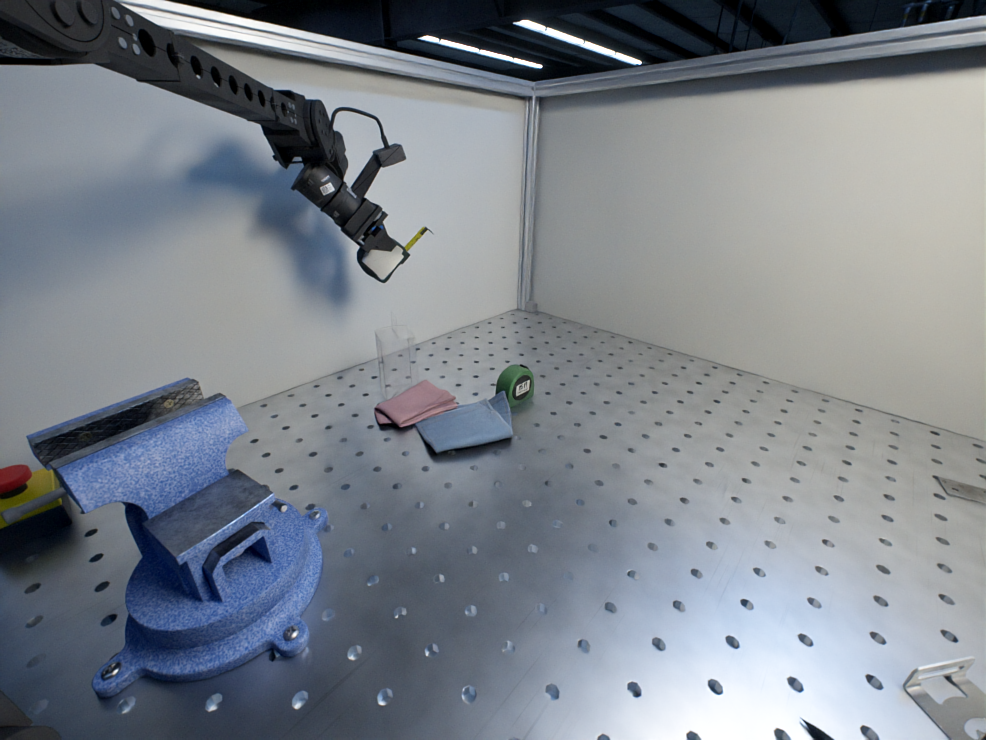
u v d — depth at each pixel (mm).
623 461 634
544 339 1071
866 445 676
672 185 906
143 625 353
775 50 704
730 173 825
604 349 1016
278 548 424
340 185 663
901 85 638
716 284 902
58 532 505
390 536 504
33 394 560
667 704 349
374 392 818
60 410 585
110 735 327
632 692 367
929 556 484
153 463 386
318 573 444
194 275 654
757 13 6136
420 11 5062
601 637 398
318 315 824
